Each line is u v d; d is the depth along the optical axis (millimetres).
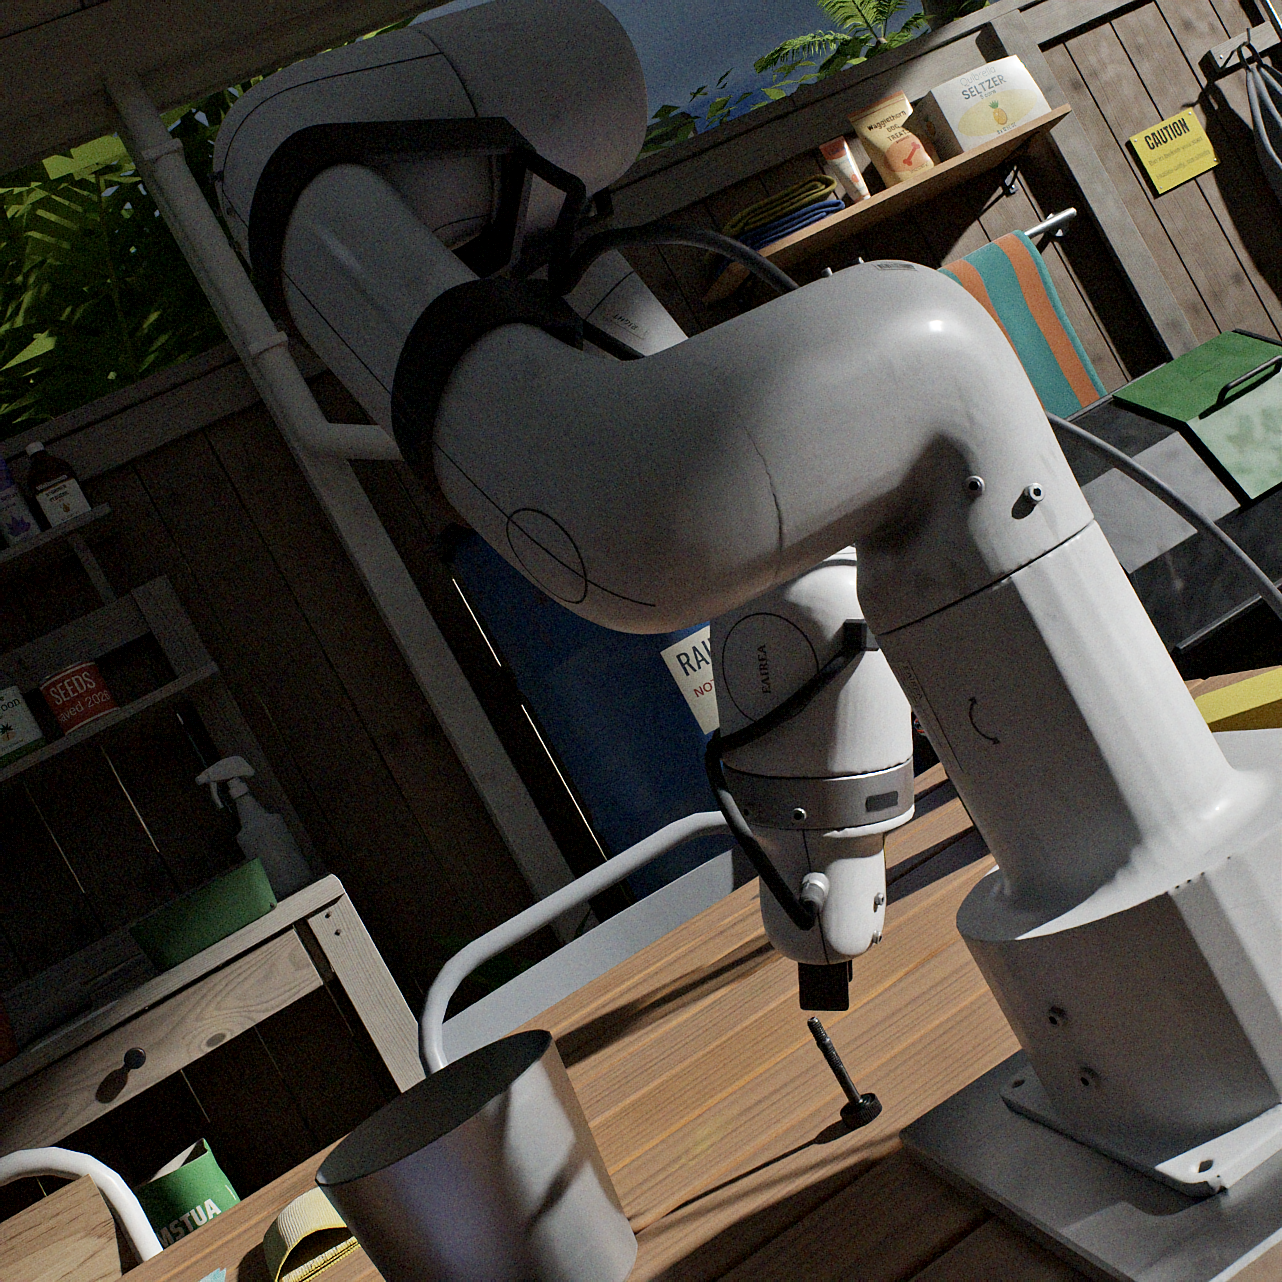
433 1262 534
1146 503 2376
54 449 2634
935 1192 501
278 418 2640
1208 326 3338
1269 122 3401
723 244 470
